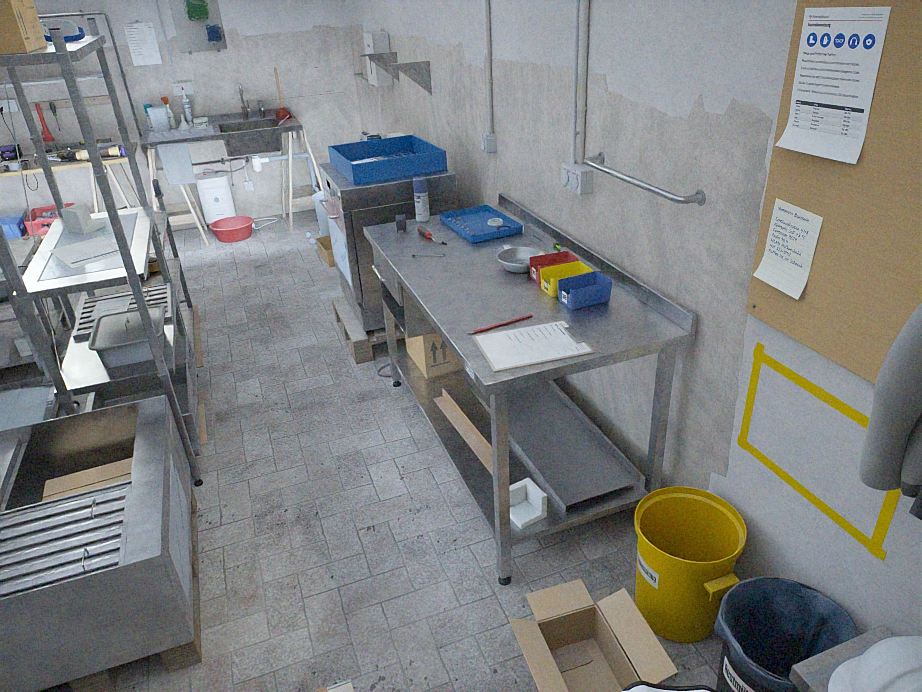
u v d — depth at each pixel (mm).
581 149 2457
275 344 3920
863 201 1408
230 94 5573
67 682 2044
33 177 5326
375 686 1986
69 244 2718
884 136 1332
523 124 2903
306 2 5478
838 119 1421
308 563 2422
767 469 1901
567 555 2397
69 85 2051
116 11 5048
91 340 2599
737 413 1972
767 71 1595
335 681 2007
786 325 1690
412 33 4091
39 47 2181
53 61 2036
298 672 2039
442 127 3934
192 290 4689
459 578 2329
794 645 1837
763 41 1587
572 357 1947
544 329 2099
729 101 1732
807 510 1785
